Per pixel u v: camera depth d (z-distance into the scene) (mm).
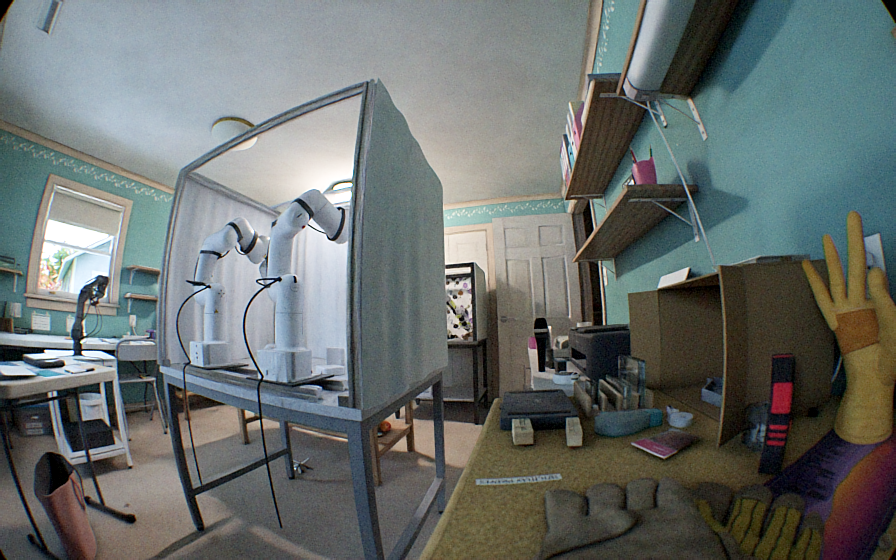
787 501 80
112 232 1610
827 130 156
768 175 347
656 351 533
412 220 930
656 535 107
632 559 95
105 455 723
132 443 1135
